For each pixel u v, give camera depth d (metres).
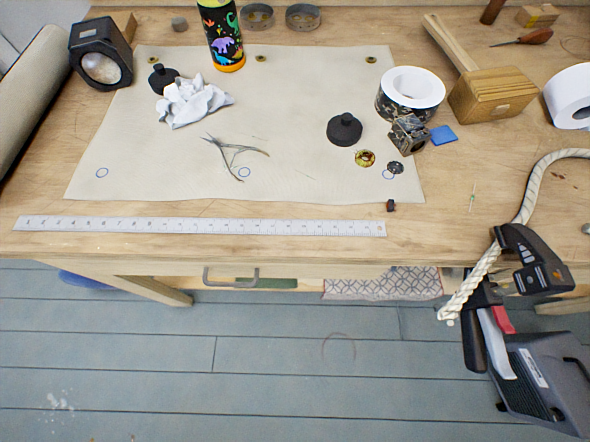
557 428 0.794
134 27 0.670
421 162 0.476
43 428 0.998
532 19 0.644
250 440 0.975
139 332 1.146
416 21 0.681
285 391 1.043
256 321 1.161
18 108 0.478
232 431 0.988
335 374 1.067
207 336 1.136
